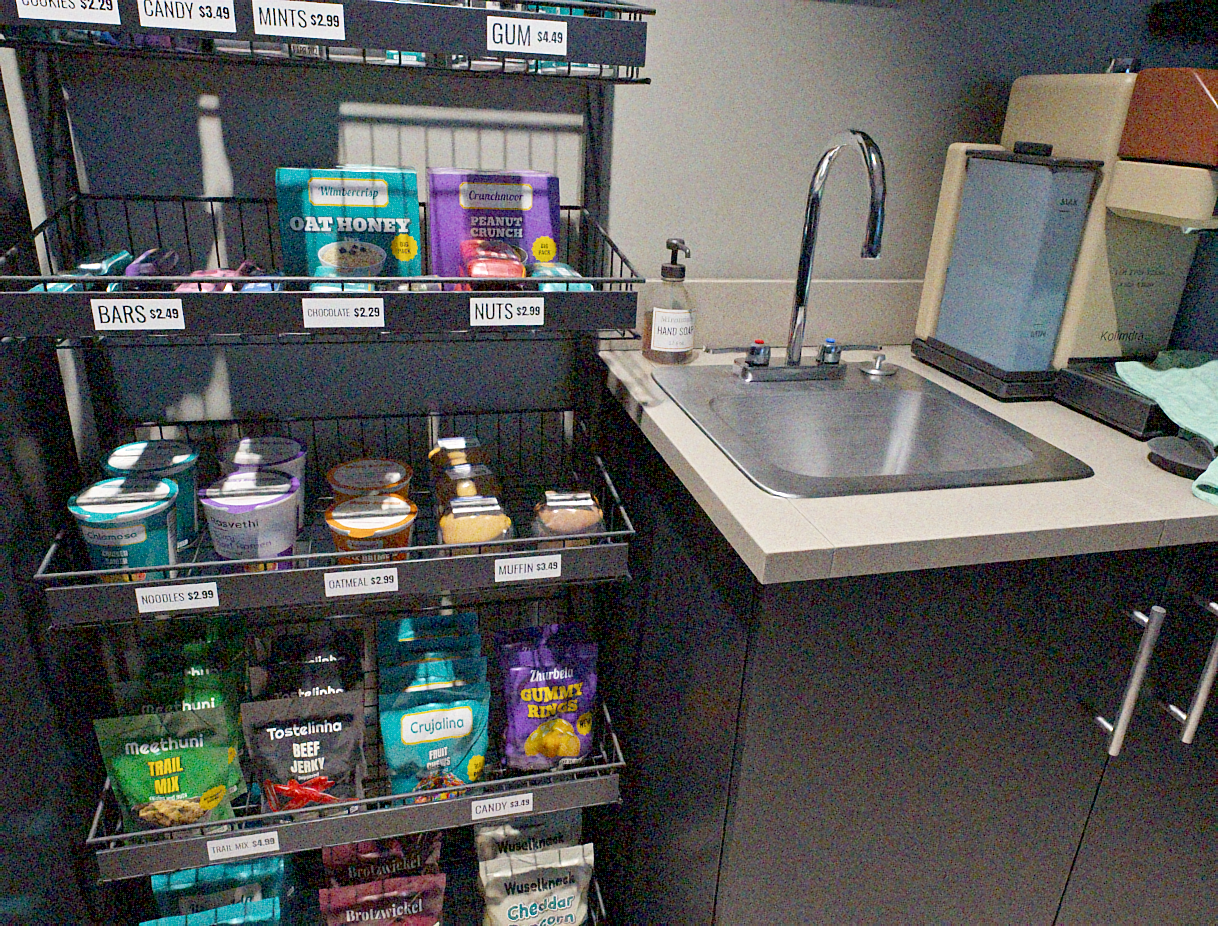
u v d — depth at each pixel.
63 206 0.919
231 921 1.019
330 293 0.790
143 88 0.997
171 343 0.780
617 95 1.131
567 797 1.035
